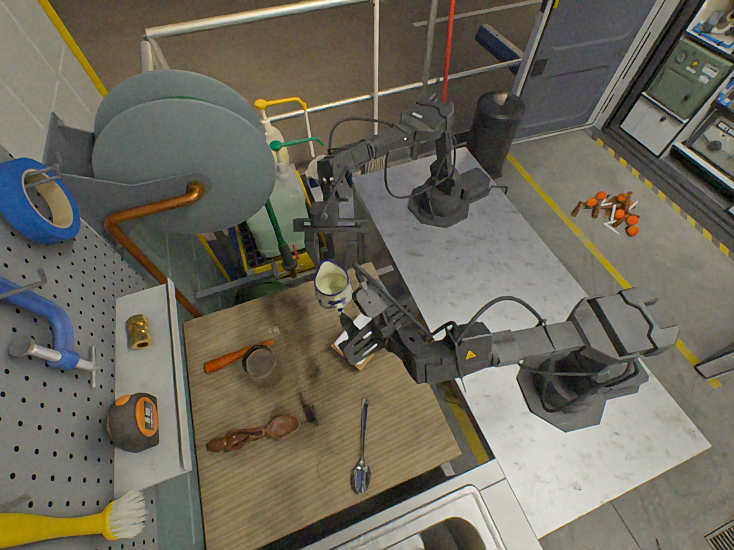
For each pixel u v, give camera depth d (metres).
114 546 0.441
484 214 1.204
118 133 0.599
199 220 0.808
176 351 0.567
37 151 0.587
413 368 0.517
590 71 2.304
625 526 1.400
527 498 0.763
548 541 1.377
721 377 1.711
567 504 0.756
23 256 0.448
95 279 0.588
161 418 0.520
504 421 0.847
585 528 1.398
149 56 1.339
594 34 2.089
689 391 1.677
